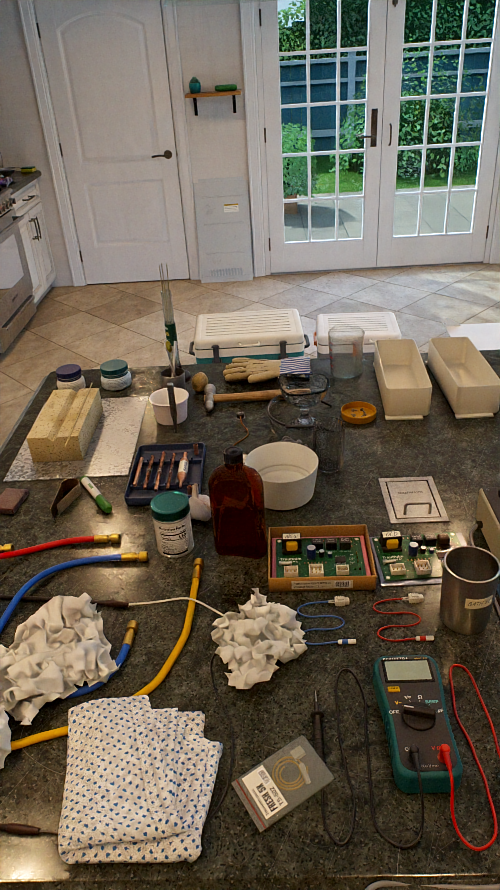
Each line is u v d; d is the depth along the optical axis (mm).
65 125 4895
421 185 5091
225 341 3375
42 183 5110
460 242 5302
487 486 1319
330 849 755
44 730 908
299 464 1368
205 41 4610
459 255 5356
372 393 1679
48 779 847
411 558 1148
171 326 1729
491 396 1531
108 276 5478
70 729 883
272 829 777
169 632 1044
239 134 4912
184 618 1067
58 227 5280
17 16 4549
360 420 1547
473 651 978
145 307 4975
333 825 777
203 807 782
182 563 1179
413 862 738
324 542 1187
